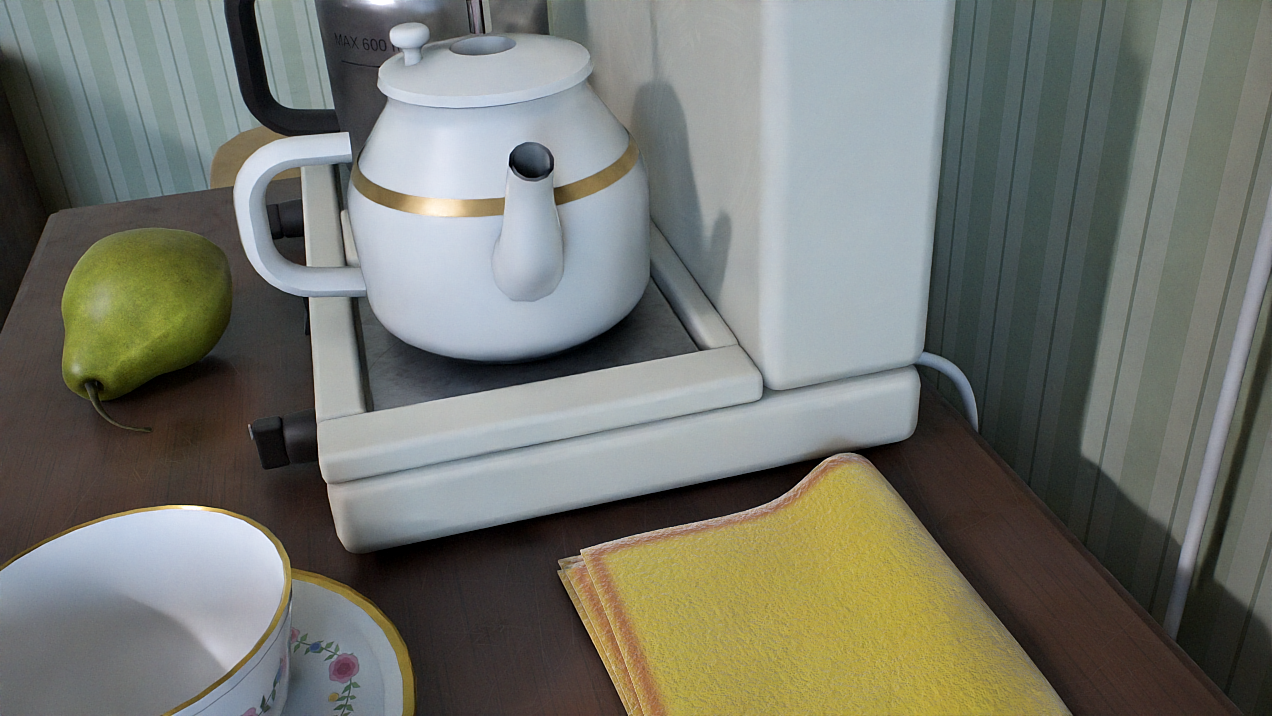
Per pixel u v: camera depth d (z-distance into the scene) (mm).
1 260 1111
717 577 382
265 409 497
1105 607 372
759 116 368
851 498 395
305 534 423
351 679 337
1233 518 461
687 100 442
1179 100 448
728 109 397
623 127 439
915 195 389
